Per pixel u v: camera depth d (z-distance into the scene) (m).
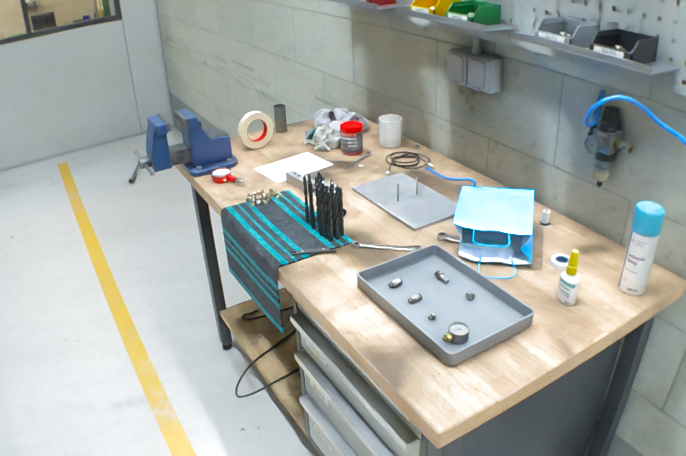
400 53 1.930
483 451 1.193
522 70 1.484
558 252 1.350
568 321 1.126
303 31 2.481
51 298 2.828
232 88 3.476
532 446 1.320
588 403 1.392
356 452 1.409
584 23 1.186
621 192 1.320
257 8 2.826
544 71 1.419
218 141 1.853
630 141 1.255
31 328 2.614
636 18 1.083
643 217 1.097
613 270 1.271
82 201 3.816
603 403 1.555
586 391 1.350
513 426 1.215
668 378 1.327
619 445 1.532
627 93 1.222
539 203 1.572
